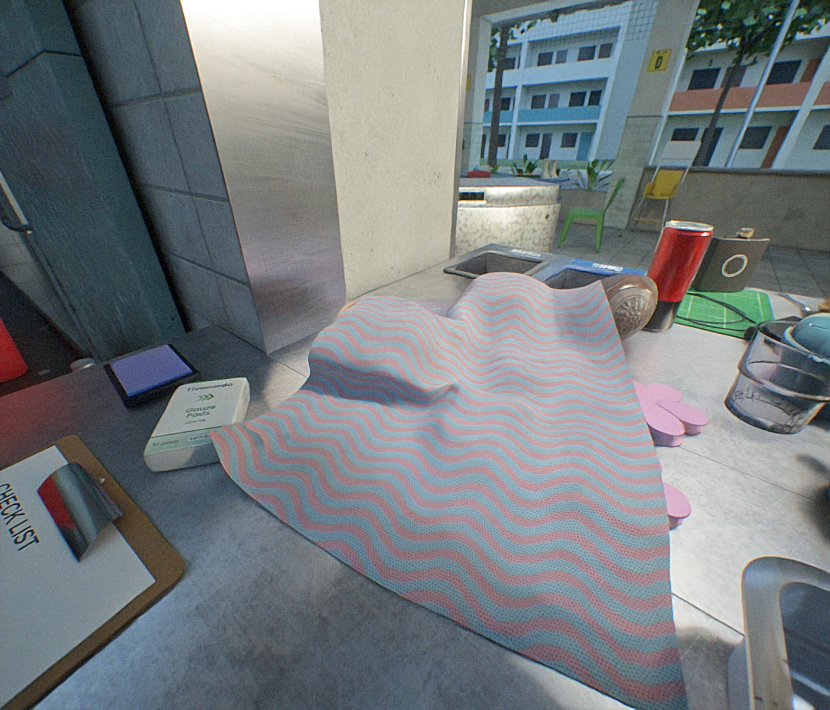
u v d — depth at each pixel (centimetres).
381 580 23.1
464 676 19.0
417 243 80.4
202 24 31.6
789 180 437.4
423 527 26.3
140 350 49.1
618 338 43.0
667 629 20.8
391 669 19.3
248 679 18.9
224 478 30.3
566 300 51.1
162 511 27.6
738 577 23.4
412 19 59.4
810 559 24.4
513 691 18.5
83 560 23.9
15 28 44.8
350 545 25.1
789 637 18.5
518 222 186.6
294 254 46.6
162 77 37.2
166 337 62.0
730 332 53.5
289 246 45.7
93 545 24.8
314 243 48.6
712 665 19.4
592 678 18.8
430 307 62.0
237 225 39.7
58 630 20.4
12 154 83.4
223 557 24.5
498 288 50.3
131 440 34.2
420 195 75.8
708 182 483.8
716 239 63.7
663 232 49.2
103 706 18.0
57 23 41.6
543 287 51.4
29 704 17.9
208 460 31.4
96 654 19.8
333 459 31.9
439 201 81.8
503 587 22.7
